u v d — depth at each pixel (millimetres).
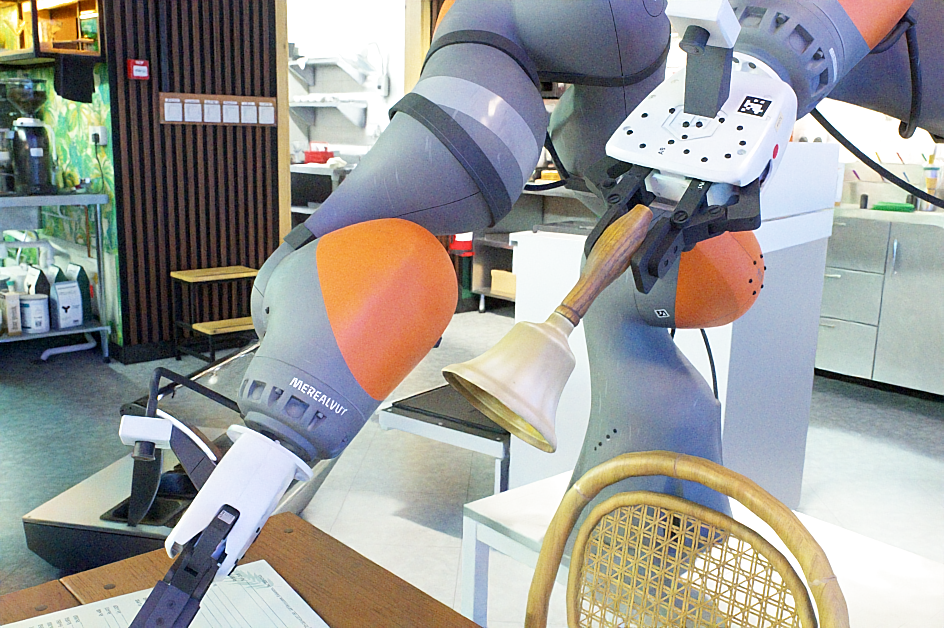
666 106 615
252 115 4788
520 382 516
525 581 2483
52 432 3570
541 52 897
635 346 1207
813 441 3694
